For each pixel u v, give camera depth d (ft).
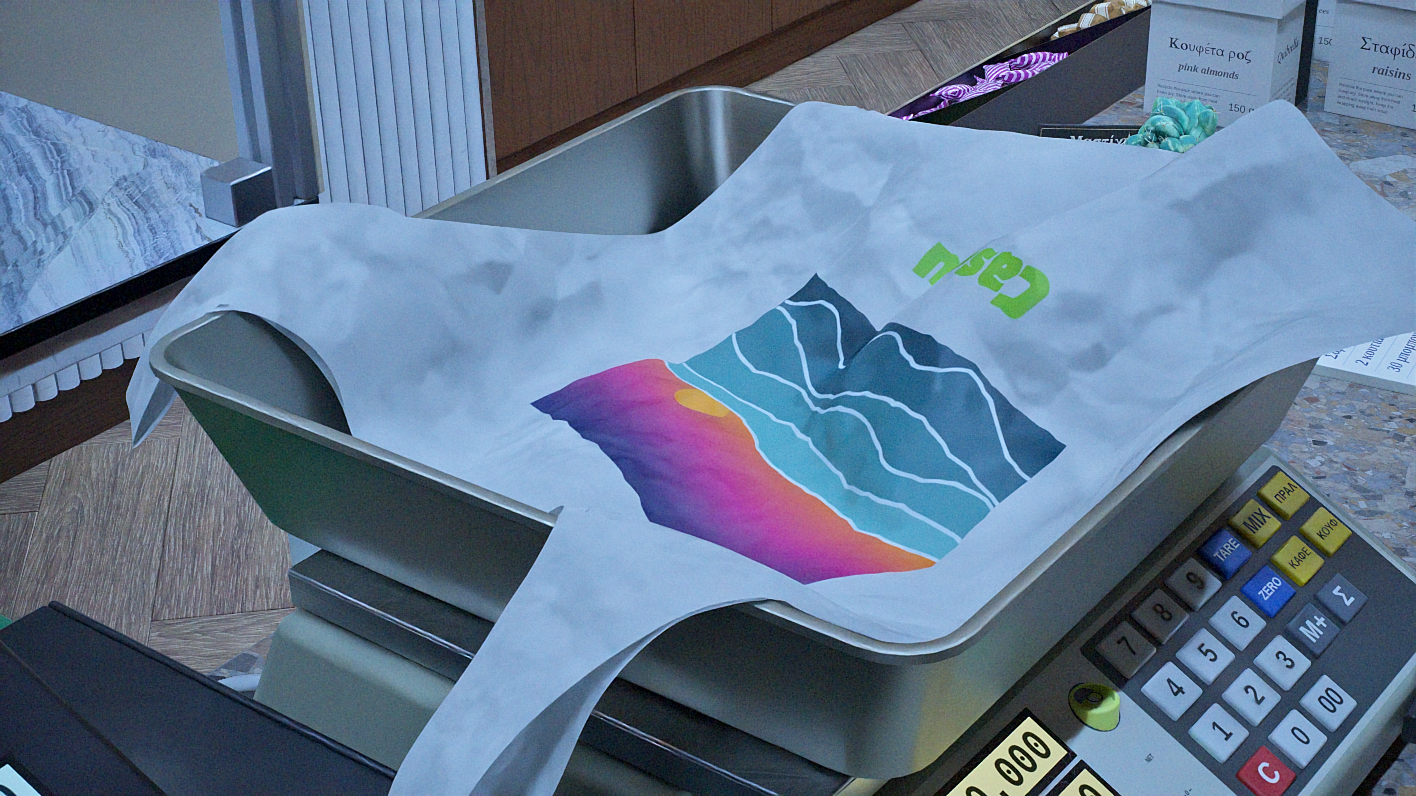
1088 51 4.998
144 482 9.516
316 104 10.339
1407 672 2.559
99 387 9.835
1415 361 3.509
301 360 2.571
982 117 4.644
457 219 2.761
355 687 2.401
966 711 2.068
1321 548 2.650
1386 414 3.396
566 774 2.222
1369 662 2.547
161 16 5.472
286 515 2.442
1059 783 2.243
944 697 1.963
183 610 8.614
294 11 5.122
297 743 2.180
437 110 11.052
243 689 2.704
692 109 3.098
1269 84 4.395
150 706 2.242
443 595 2.335
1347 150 4.361
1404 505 3.156
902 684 1.910
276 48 5.148
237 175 5.165
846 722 1.991
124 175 5.496
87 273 4.974
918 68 13.966
